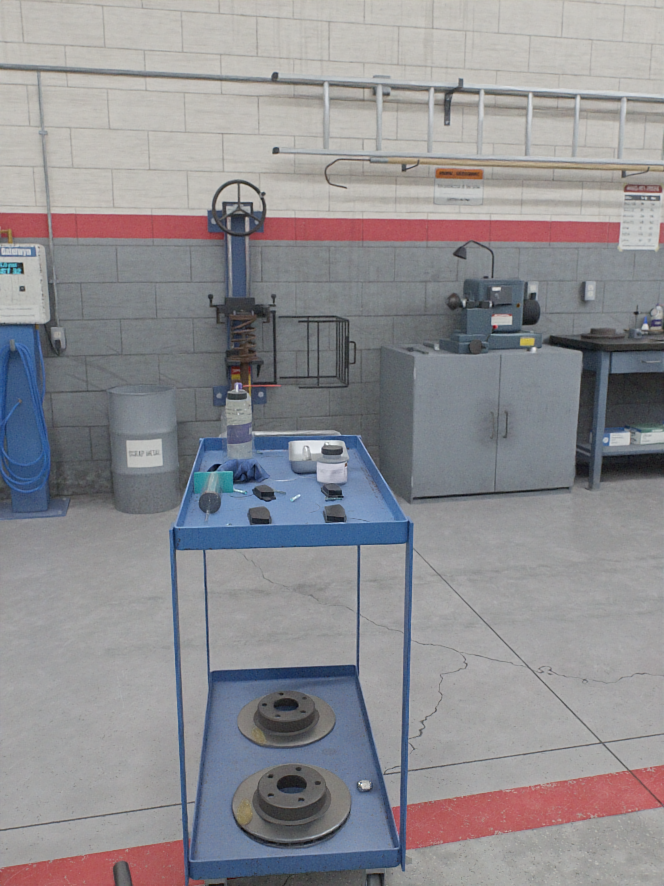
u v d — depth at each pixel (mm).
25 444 4233
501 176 4856
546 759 2169
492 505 4480
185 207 4483
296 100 4496
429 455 4433
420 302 4910
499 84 4734
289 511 1627
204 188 4485
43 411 4545
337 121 4570
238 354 4591
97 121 4289
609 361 4623
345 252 4740
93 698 2475
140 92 4307
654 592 3283
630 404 5394
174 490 4408
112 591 3291
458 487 4515
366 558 3665
